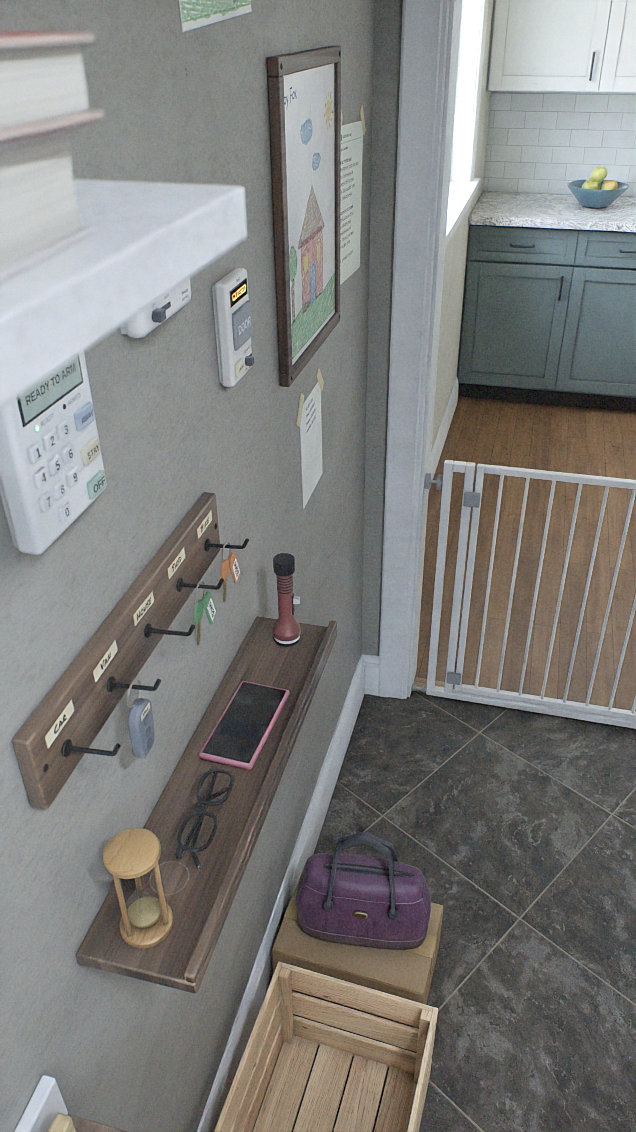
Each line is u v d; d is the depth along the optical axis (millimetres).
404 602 2308
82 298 213
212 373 1036
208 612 996
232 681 1223
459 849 2056
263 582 1374
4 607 670
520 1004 1737
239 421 1156
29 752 704
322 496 1707
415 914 1616
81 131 687
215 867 960
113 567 845
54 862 807
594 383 4117
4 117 197
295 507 1510
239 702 1171
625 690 2526
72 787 822
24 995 784
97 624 828
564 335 4029
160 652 992
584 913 1910
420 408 1992
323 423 1632
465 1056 1653
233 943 1491
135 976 865
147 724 850
